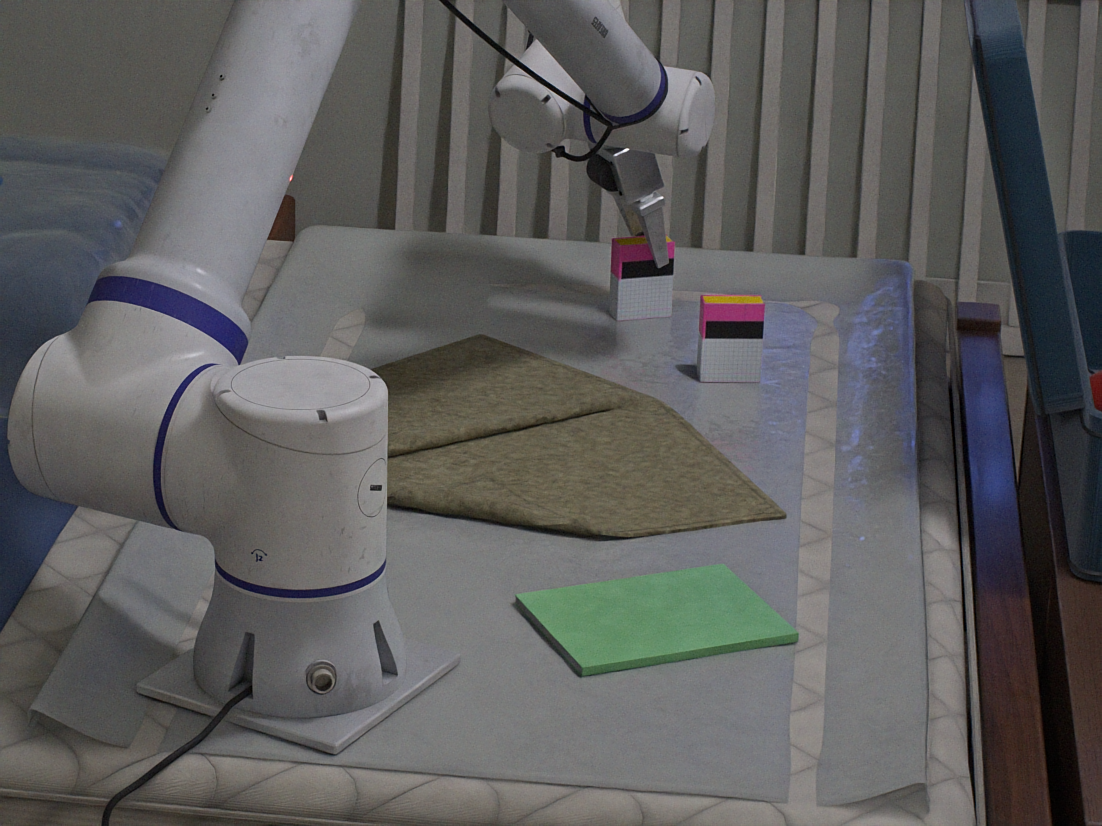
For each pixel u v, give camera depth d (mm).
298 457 2619
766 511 3138
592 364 3565
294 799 2604
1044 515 3331
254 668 2686
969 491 3417
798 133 5183
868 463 3277
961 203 5173
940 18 5029
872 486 3216
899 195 5188
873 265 5106
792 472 3254
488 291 3809
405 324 3693
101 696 2751
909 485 3219
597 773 2613
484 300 3777
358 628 2694
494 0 5200
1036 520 3461
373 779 2608
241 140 2832
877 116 5070
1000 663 2995
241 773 2622
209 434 2668
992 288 5205
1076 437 3165
